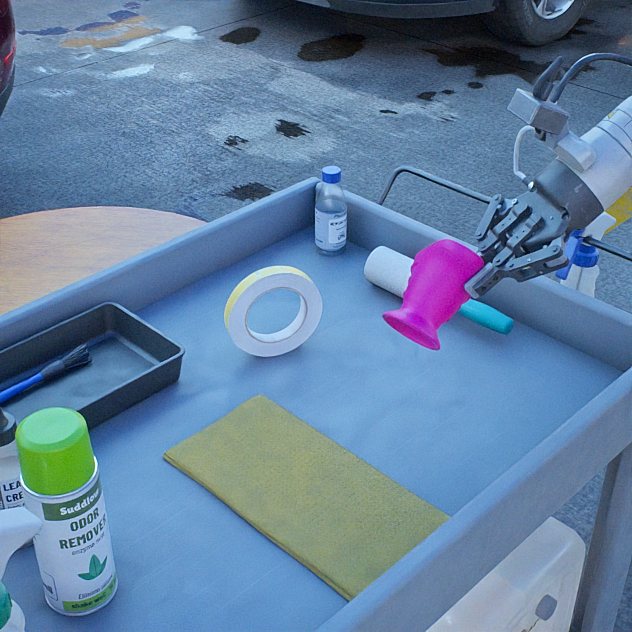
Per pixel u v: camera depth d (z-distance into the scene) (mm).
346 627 813
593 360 1237
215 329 1291
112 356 1236
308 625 899
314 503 1019
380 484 1043
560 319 1257
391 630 871
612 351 1219
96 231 2049
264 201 1442
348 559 955
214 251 1393
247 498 1023
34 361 1208
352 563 951
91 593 896
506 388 1189
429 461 1081
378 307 1336
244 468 1062
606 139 998
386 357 1241
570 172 1000
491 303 1331
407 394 1179
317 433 1113
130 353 1242
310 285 1205
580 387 1191
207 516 1012
